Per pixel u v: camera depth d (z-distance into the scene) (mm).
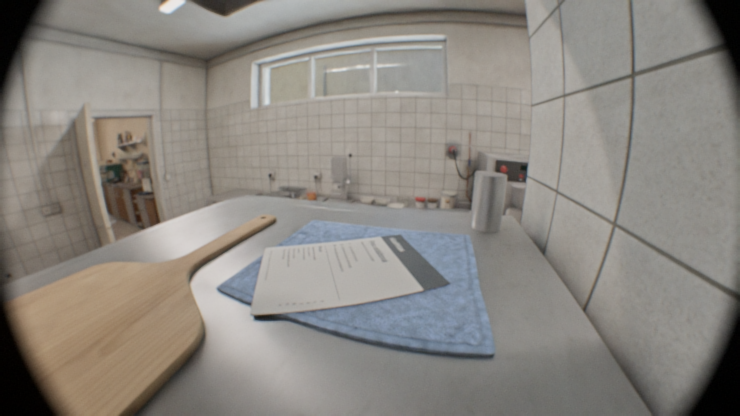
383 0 1790
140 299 169
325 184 2716
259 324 187
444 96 2146
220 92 2859
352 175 2600
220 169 3157
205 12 1570
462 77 2054
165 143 2414
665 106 104
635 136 140
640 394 91
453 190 2343
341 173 2333
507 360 143
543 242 342
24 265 938
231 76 2748
